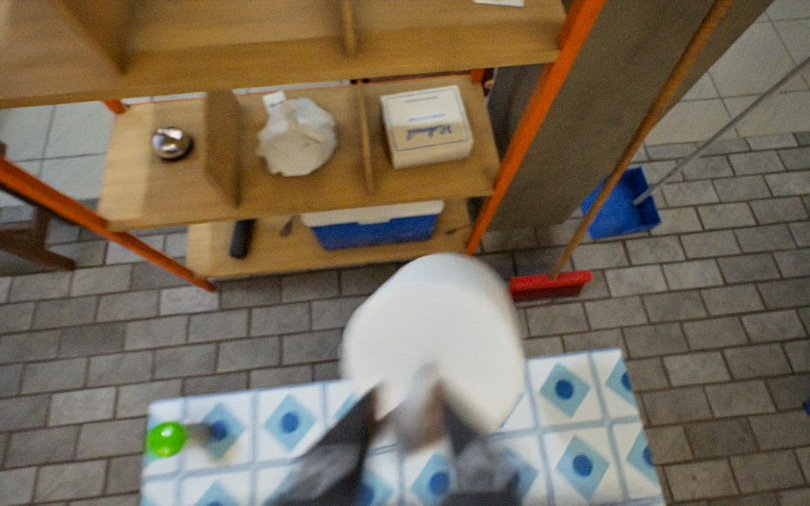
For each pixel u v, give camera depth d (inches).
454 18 21.89
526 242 57.23
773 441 48.43
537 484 21.12
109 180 35.77
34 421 48.89
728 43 28.21
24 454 47.67
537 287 49.61
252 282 55.03
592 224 58.01
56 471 47.05
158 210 34.78
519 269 55.84
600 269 55.91
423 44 21.24
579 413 22.33
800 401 50.03
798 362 51.65
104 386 50.36
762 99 37.96
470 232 50.81
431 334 8.70
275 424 22.08
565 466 21.42
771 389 50.51
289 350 51.94
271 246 50.06
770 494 46.48
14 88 20.14
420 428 6.28
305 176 35.99
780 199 59.74
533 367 23.17
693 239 57.48
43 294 54.33
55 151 62.10
